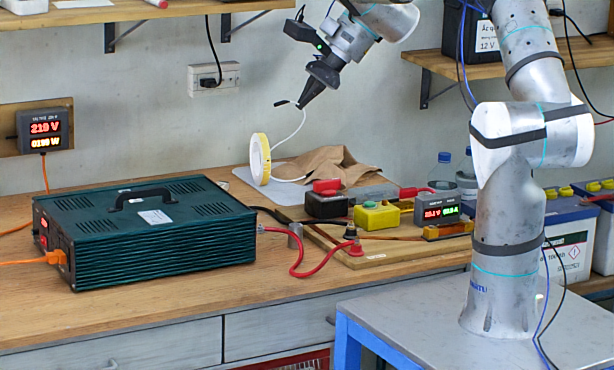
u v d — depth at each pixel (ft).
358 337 8.031
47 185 9.373
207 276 8.194
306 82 9.767
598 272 10.825
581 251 10.532
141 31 9.573
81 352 7.662
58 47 9.296
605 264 10.734
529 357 7.535
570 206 10.450
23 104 9.253
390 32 9.330
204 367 8.144
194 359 8.068
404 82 10.863
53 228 8.069
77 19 8.227
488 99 11.354
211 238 8.210
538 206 7.569
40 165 9.514
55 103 9.371
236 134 10.239
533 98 7.650
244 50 10.040
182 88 9.884
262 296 7.999
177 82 9.848
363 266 8.389
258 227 8.479
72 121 9.480
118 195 8.241
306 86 9.745
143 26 9.568
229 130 10.197
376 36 9.637
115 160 9.799
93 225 8.642
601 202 10.656
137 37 9.573
